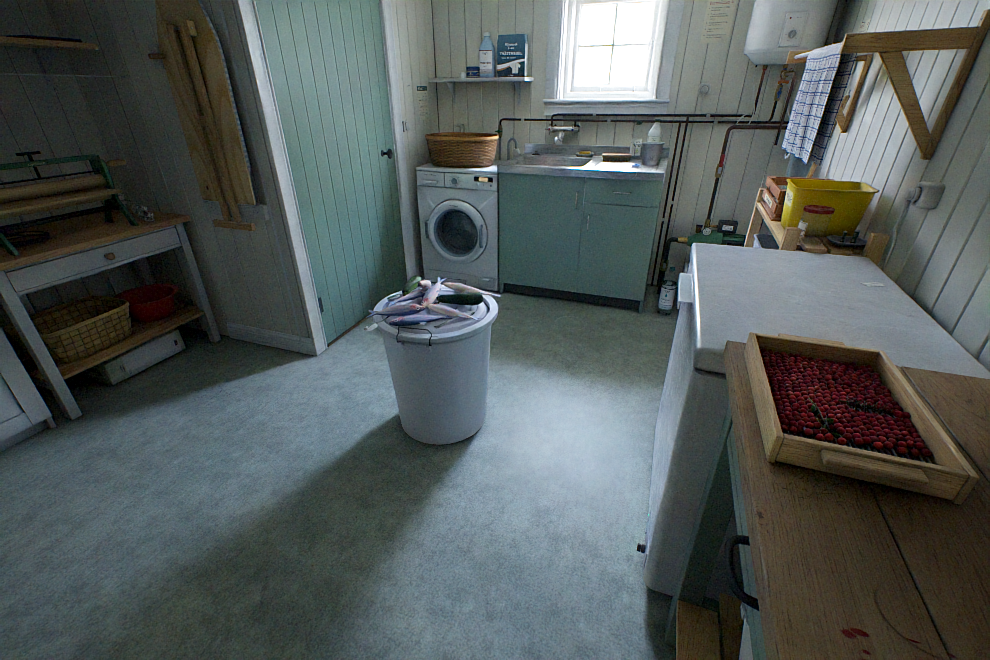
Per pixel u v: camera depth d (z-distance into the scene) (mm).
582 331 2844
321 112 2365
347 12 2431
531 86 3187
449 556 1494
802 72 2668
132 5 2024
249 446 1957
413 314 1798
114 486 1771
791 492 569
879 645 417
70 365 2159
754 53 2487
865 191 1574
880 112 1787
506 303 3216
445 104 3446
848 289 1245
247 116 2057
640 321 2959
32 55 2164
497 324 2935
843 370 769
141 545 1544
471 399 1892
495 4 3045
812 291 1235
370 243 2941
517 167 2869
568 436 1997
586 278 3063
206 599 1380
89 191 2134
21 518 1649
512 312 3088
